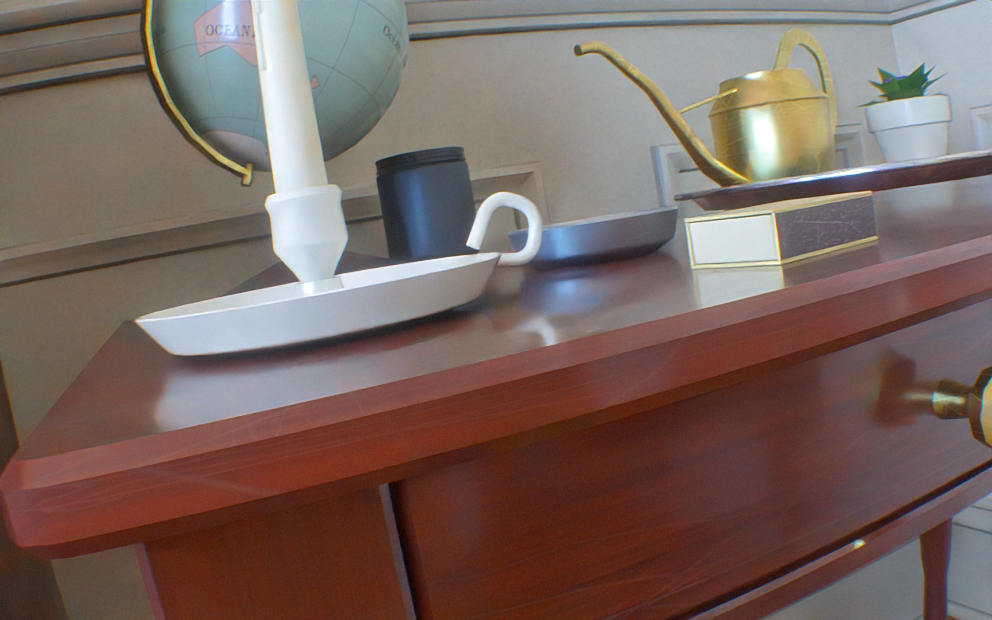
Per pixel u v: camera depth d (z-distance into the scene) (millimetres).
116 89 784
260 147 588
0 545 541
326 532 198
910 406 281
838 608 1147
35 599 603
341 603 199
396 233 761
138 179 796
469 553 216
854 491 271
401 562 207
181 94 563
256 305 250
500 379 188
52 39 742
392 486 211
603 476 231
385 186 760
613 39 1002
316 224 306
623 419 233
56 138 762
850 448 269
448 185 752
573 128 981
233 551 189
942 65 1126
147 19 545
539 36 963
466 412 184
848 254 282
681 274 312
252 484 166
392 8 594
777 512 257
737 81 791
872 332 236
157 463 159
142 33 548
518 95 954
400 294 264
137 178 795
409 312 271
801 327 221
